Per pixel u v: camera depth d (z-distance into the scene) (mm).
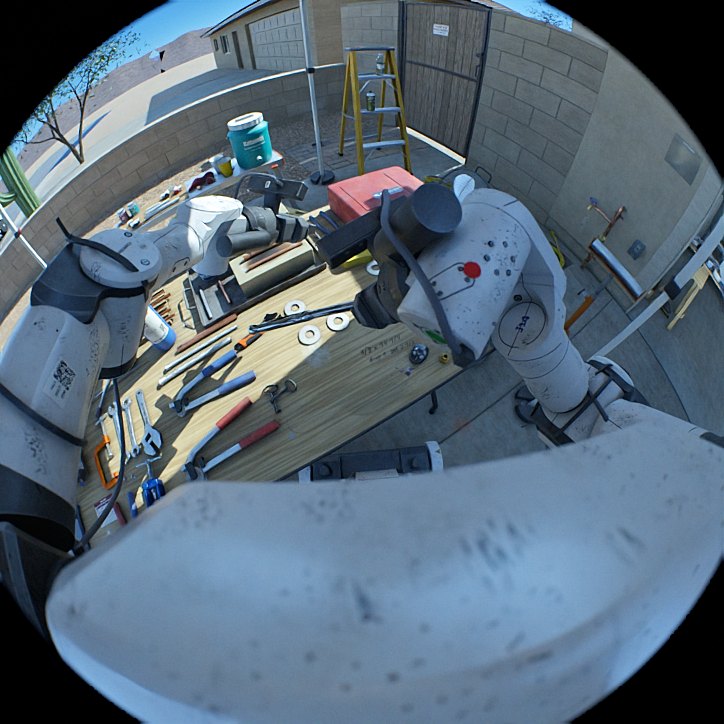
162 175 2668
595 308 1680
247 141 1384
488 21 935
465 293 171
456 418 1419
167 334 736
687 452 50
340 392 708
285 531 57
